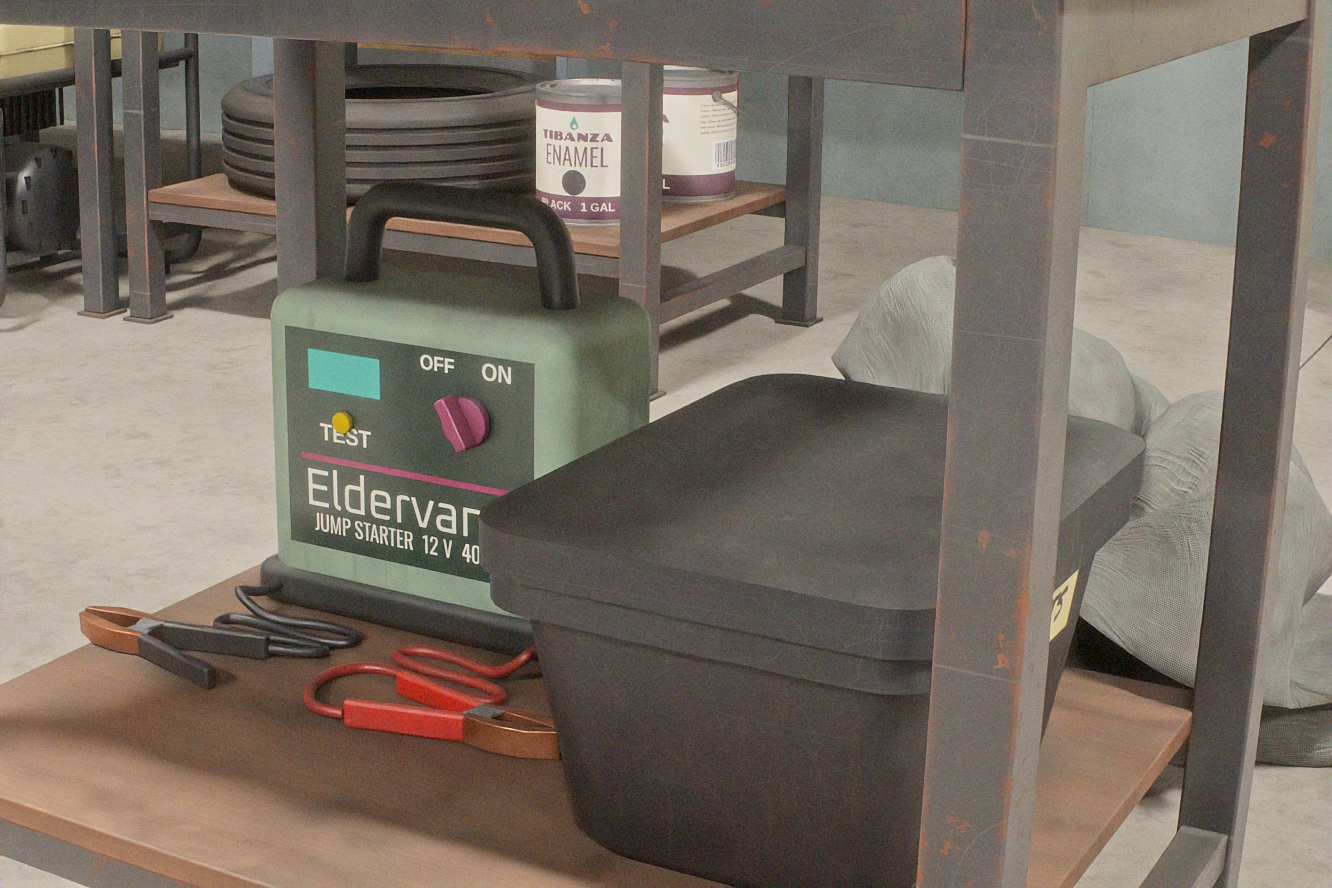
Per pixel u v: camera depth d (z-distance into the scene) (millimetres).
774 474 1346
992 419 971
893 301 2024
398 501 1639
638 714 1259
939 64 942
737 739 1230
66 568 2431
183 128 5538
